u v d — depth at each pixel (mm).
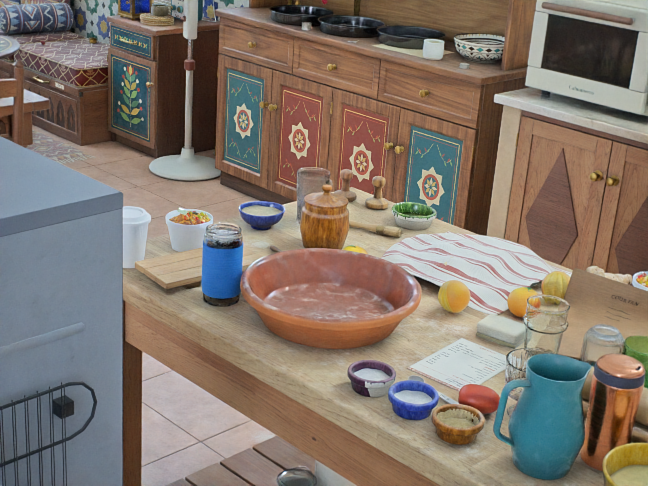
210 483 2669
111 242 1252
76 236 1214
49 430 1271
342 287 2215
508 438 1629
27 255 1174
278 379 1908
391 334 2061
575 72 3704
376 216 2677
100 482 1356
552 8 3647
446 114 4267
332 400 1816
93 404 1278
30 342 1210
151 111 5665
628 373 1600
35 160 1328
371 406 1801
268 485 2677
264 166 5133
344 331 1939
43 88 6055
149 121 5697
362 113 4605
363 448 1853
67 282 1224
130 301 2207
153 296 2152
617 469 1583
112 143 5998
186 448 3173
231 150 5297
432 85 4293
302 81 4821
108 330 1289
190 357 2175
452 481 1650
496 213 4005
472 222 4350
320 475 2502
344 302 2152
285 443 2862
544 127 3776
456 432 1686
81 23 6831
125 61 5739
